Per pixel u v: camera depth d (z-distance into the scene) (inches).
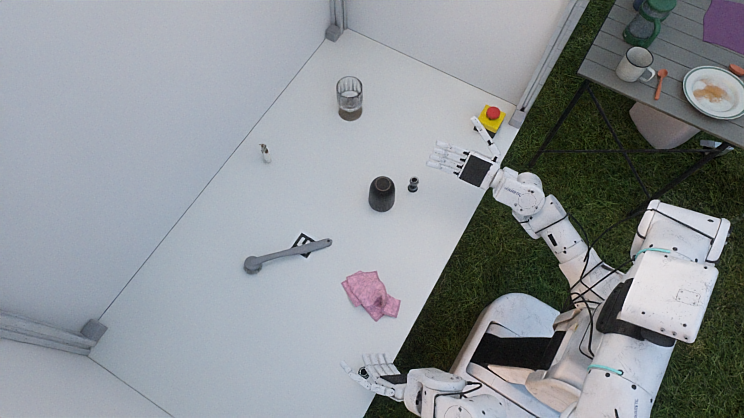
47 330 40.32
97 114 35.99
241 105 53.30
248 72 51.35
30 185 33.75
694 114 62.17
